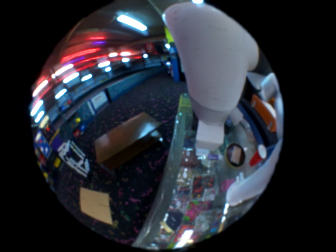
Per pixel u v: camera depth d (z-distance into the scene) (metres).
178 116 0.610
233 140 0.606
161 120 2.220
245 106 0.456
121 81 4.599
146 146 1.443
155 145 1.632
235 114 0.067
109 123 2.551
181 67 4.639
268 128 0.165
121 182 1.072
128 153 1.367
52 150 0.764
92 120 3.046
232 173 0.450
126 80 5.032
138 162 1.378
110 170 1.091
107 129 2.305
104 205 0.649
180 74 4.974
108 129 2.296
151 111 2.656
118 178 1.132
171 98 3.195
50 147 0.701
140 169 1.264
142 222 0.493
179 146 0.423
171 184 0.277
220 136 0.097
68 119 1.819
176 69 4.763
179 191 0.769
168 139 1.697
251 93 0.423
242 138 0.442
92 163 1.369
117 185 1.021
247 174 0.230
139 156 1.478
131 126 1.483
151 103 3.110
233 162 0.236
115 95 4.324
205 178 0.480
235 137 0.573
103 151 1.097
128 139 1.242
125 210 0.654
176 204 0.425
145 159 1.413
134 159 1.436
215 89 0.054
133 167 1.304
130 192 0.931
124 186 1.014
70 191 0.551
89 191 0.796
